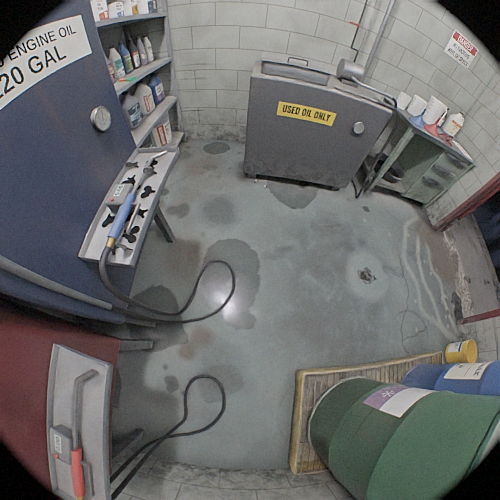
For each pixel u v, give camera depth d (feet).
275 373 3.407
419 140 4.420
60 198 1.142
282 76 2.912
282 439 2.776
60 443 0.637
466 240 5.650
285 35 3.067
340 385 2.814
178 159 5.820
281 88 3.021
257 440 2.752
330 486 1.743
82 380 1.048
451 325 3.947
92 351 1.595
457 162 3.638
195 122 5.752
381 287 4.376
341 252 4.728
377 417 1.515
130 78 2.496
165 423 2.745
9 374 0.567
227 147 6.238
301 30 2.881
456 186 4.354
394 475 0.741
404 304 4.200
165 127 4.859
